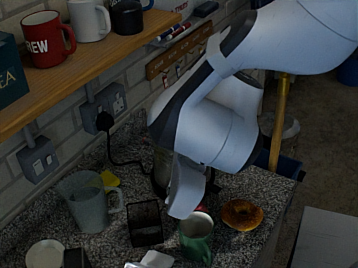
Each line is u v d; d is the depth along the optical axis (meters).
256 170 1.049
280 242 1.844
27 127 0.818
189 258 0.821
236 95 0.587
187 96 0.503
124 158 1.127
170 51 1.259
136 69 1.156
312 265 0.751
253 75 2.120
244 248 0.842
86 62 0.723
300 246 0.795
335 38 0.379
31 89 0.655
